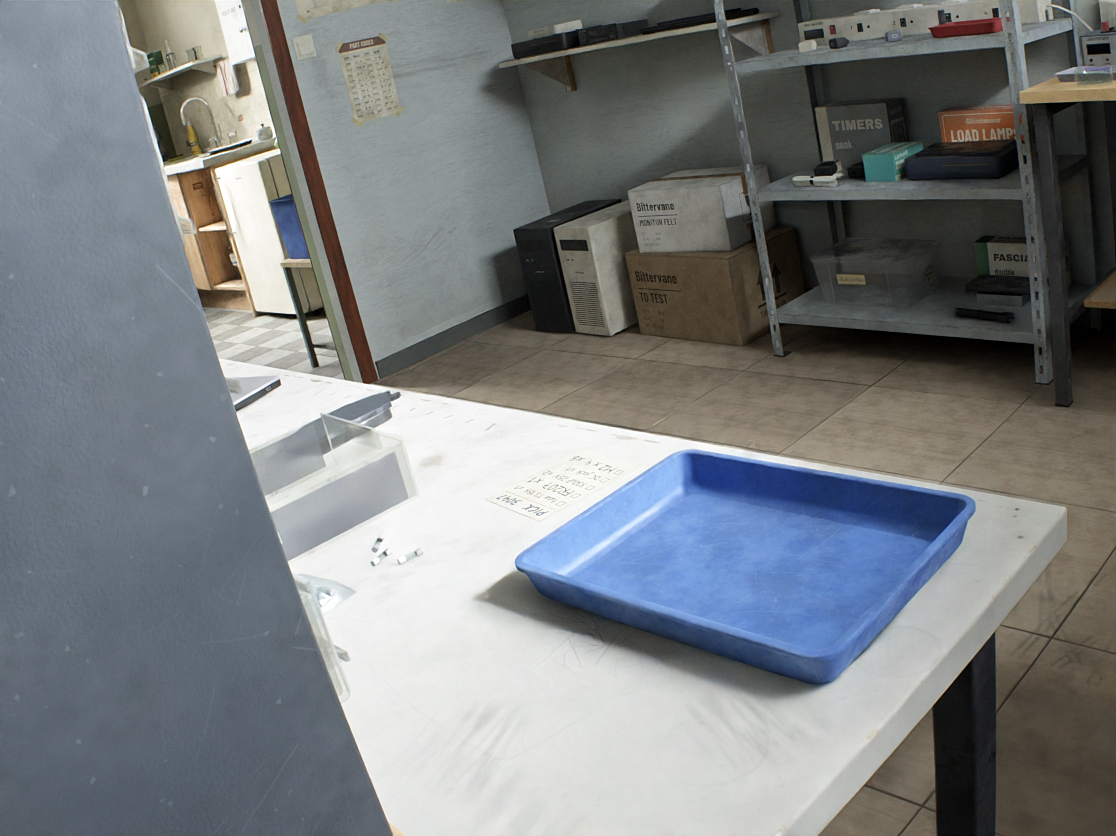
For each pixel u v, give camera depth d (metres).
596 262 3.682
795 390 2.941
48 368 0.257
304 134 3.583
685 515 0.732
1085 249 2.823
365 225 3.820
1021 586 0.588
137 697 0.284
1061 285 2.332
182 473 0.287
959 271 3.161
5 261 0.246
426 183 3.980
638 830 0.458
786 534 0.675
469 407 1.055
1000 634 1.704
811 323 3.087
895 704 0.498
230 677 0.305
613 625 0.626
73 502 0.266
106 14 0.254
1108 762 1.358
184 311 0.282
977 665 0.655
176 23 6.206
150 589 0.284
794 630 0.573
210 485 0.294
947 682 0.533
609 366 3.492
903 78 3.027
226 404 0.295
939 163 2.667
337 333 3.888
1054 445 2.282
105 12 0.254
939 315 2.843
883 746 0.491
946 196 2.596
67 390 0.262
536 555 0.677
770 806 0.453
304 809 0.327
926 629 0.549
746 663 0.554
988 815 0.717
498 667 0.609
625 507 0.729
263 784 0.316
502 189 4.237
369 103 3.757
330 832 0.335
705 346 3.470
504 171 4.232
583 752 0.520
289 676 0.319
